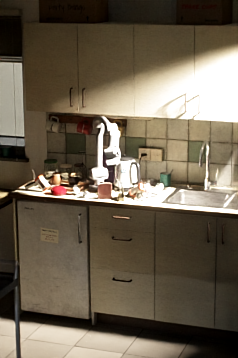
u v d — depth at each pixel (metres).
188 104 5.338
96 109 5.557
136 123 5.826
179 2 5.258
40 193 5.585
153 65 5.354
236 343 5.375
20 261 5.723
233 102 5.237
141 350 5.284
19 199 5.628
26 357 5.196
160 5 5.582
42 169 6.167
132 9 5.652
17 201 5.621
